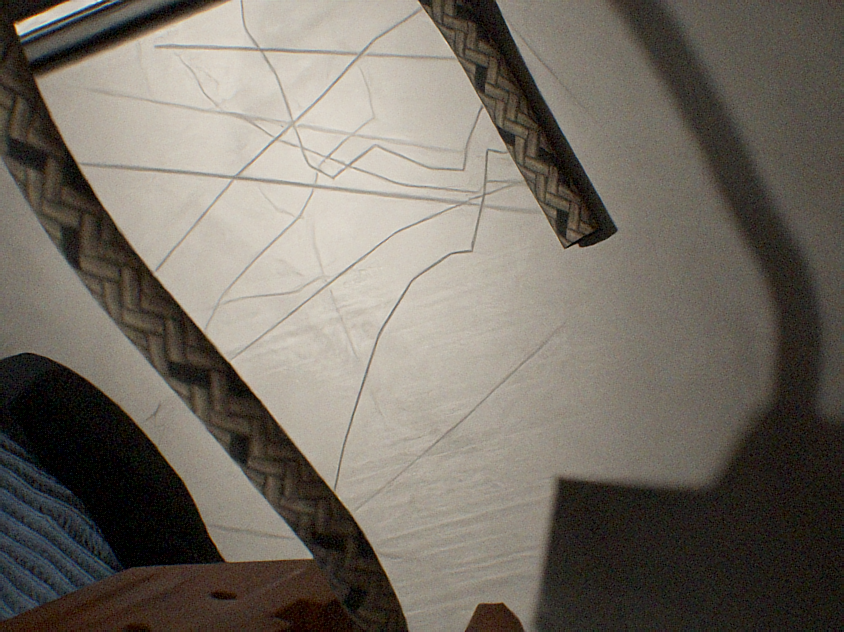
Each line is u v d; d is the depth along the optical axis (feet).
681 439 0.509
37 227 0.580
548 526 0.529
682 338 0.504
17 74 0.321
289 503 0.348
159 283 0.327
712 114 0.491
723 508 0.508
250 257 0.552
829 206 0.483
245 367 0.559
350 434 0.549
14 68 0.321
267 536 0.566
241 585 0.404
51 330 0.584
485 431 0.532
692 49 0.490
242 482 0.566
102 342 0.578
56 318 0.583
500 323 0.525
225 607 0.386
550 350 0.520
